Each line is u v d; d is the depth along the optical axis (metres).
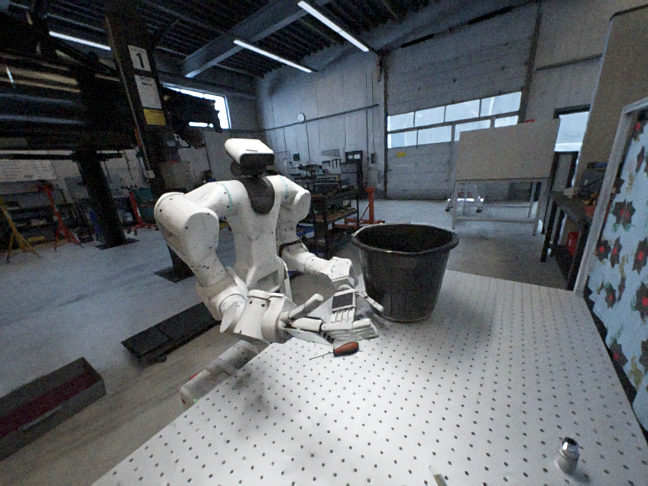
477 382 0.561
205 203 0.639
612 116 2.286
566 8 5.050
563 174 2.948
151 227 6.772
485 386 0.550
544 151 3.362
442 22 6.249
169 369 1.676
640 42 2.083
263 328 0.478
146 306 2.540
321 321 0.432
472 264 2.899
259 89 10.298
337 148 8.975
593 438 0.436
